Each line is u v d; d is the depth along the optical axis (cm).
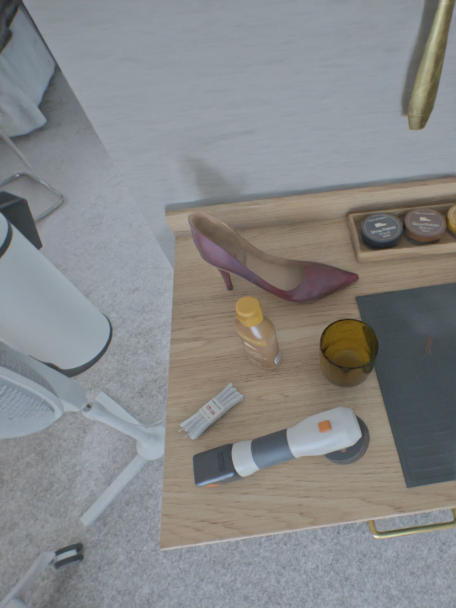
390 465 46.0
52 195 194.5
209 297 59.5
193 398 51.2
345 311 57.3
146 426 121.1
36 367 69.5
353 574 108.5
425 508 43.5
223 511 44.1
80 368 143.2
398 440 47.1
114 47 43.1
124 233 179.2
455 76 51.0
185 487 45.6
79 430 132.4
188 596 107.3
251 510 44.1
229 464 41.8
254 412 49.9
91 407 89.0
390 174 64.0
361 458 46.5
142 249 173.7
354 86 50.4
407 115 55.0
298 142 56.6
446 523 51.2
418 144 59.6
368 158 60.7
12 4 201.0
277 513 43.8
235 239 53.6
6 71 204.7
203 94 48.8
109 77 45.7
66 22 40.6
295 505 44.2
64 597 108.2
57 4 39.2
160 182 59.6
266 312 57.7
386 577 107.9
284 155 58.2
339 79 49.4
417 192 64.1
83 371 143.4
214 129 53.1
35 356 133.0
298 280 59.5
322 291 57.2
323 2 41.9
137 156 55.2
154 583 109.1
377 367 52.1
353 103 52.4
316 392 51.0
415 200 65.7
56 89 246.0
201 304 58.8
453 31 46.2
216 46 44.3
